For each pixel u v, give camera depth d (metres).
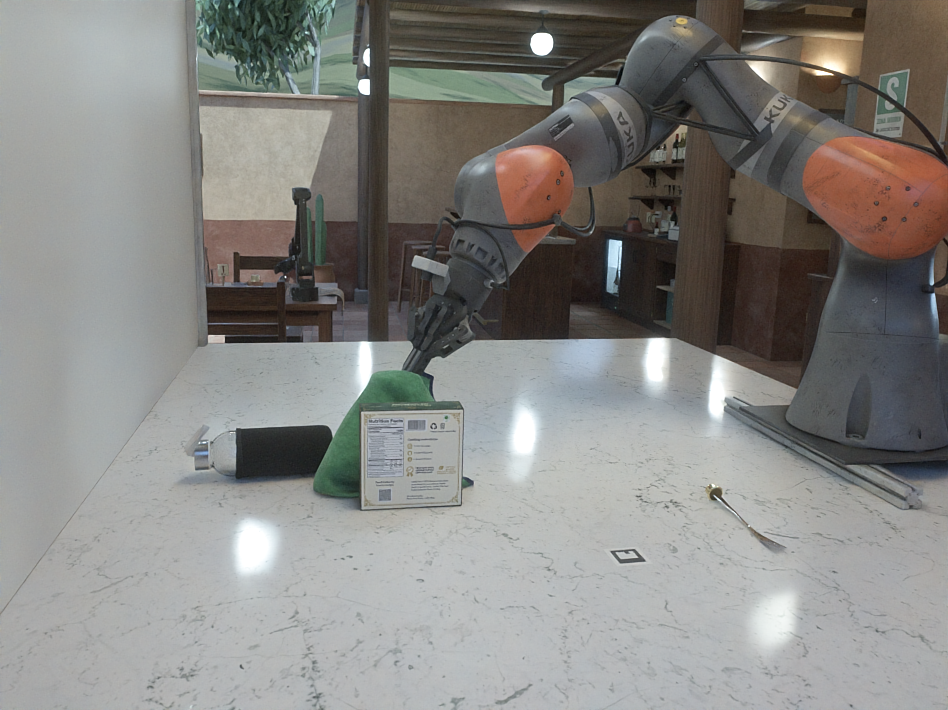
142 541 0.861
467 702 0.604
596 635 0.701
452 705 0.600
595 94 1.166
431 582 0.789
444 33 6.848
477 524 0.930
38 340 0.816
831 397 1.176
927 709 0.606
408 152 8.720
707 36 1.195
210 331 3.299
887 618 0.739
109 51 1.109
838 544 0.898
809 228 6.066
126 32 1.210
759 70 6.358
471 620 0.721
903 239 1.073
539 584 0.791
